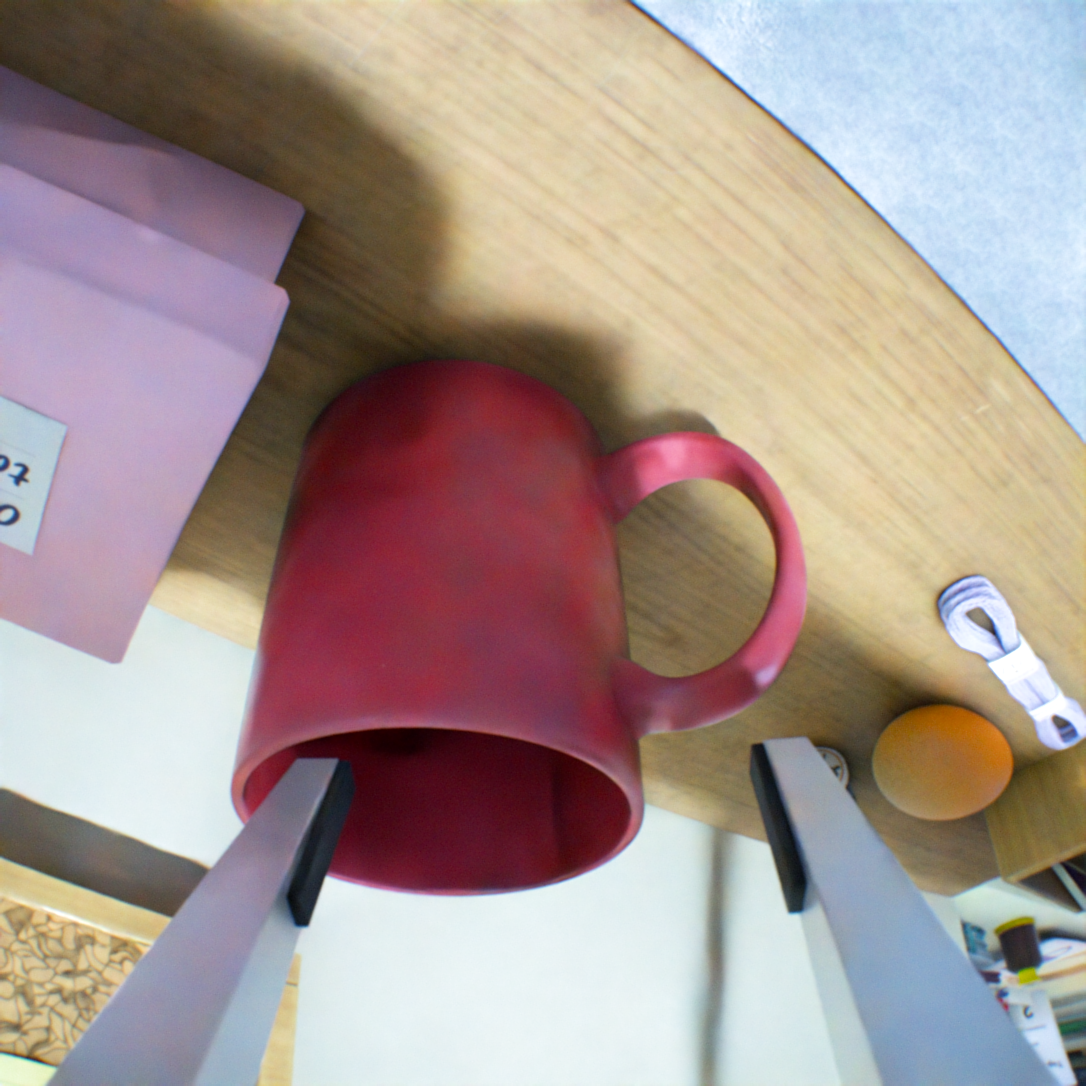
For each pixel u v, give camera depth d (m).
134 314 0.125
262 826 0.116
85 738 0.239
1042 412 0.215
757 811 0.384
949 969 0.078
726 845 0.405
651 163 0.169
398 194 0.174
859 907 0.090
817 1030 0.369
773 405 0.216
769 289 0.191
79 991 0.186
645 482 0.209
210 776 0.261
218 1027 0.079
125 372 0.133
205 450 0.146
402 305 0.194
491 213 0.178
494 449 0.185
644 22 0.146
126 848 0.229
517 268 0.188
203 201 0.155
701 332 0.200
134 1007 0.081
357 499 0.177
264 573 0.261
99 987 0.190
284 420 0.218
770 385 0.211
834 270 0.186
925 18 0.138
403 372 0.202
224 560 0.256
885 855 0.099
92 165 0.142
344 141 0.164
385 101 0.158
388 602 0.156
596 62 0.153
